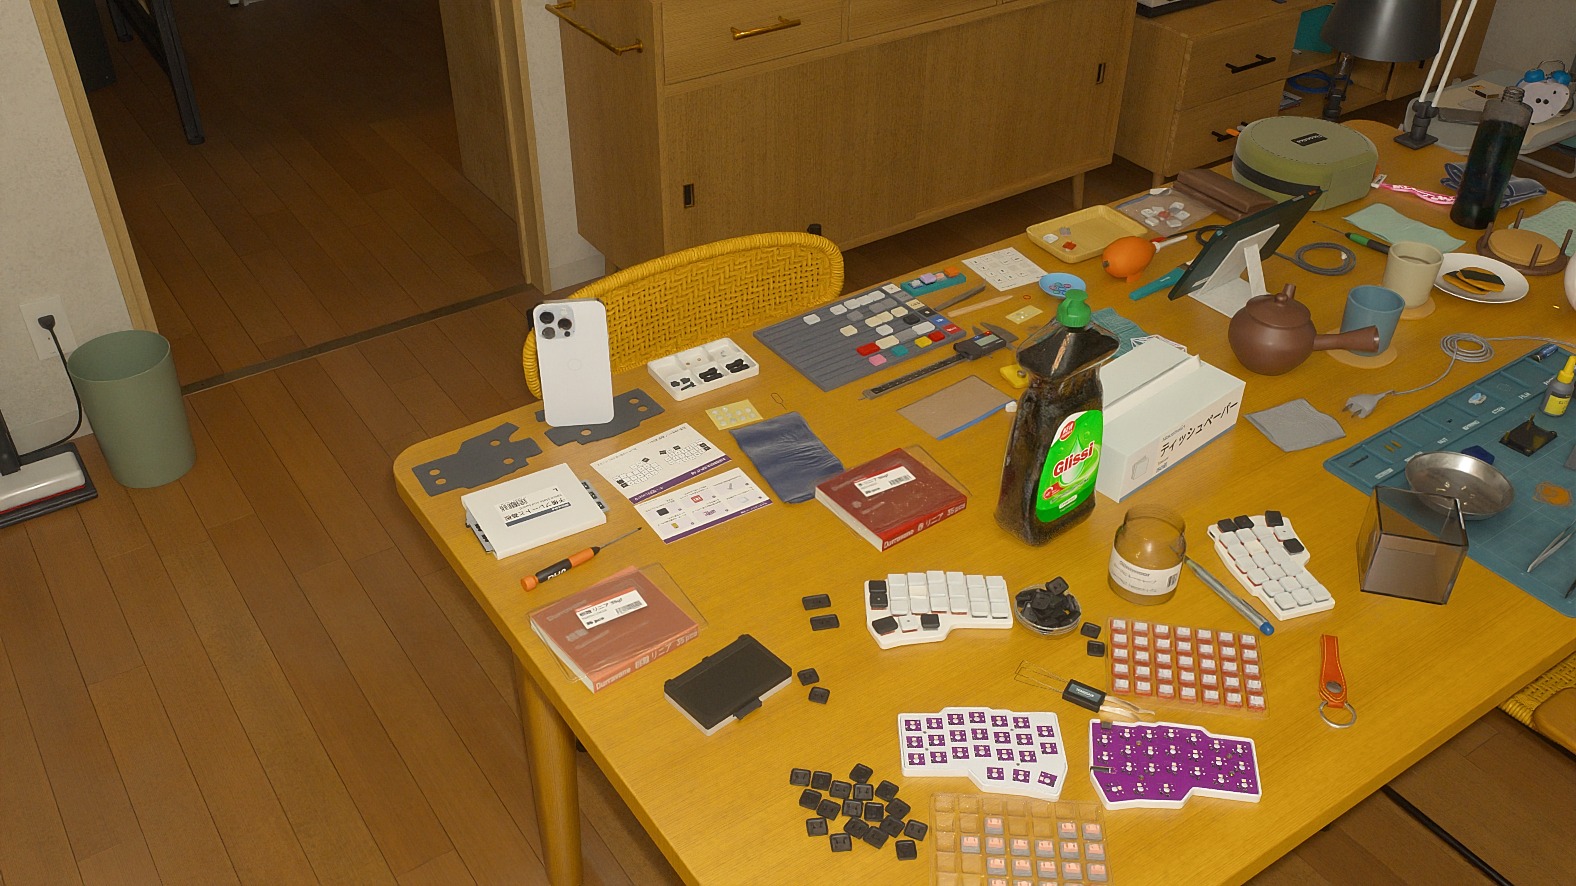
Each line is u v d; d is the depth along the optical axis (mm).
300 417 2821
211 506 2590
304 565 2461
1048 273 1870
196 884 1928
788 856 1110
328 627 2337
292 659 2276
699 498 1473
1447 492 1472
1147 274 1871
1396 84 3909
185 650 2290
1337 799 1162
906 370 1676
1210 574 1371
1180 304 1809
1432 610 1348
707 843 1119
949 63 3064
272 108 4061
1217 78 3434
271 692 2217
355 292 3222
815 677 1264
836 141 2965
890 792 1159
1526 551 1416
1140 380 1553
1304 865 1974
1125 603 1351
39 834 1992
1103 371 1566
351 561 2471
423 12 4720
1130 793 1156
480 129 3496
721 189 2852
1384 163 2159
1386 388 1657
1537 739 2168
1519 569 1394
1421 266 1750
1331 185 1993
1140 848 1120
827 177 3002
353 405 2857
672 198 2792
